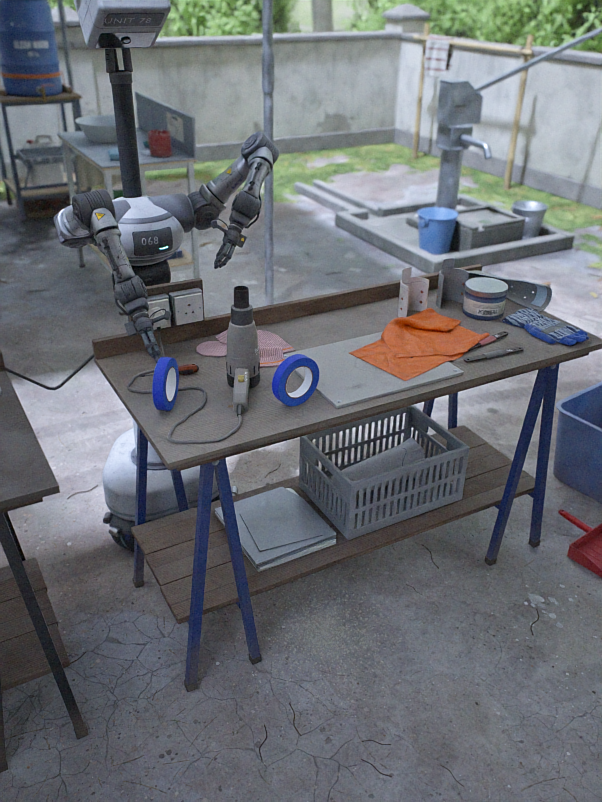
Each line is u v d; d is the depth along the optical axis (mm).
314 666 2116
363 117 8028
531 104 6534
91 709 1986
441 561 2496
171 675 2082
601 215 5996
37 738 1912
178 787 1805
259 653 2106
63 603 2308
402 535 2234
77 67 6484
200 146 7297
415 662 2135
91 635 2201
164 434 1686
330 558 2141
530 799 1797
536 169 6643
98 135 4195
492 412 3339
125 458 2521
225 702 2010
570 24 7958
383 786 1815
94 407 3318
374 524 2229
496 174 7067
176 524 2259
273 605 2312
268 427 1718
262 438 1684
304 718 1972
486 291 2221
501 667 2126
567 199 6418
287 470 2929
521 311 2265
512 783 1830
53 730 1932
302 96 7592
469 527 2649
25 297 4374
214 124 7281
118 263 1787
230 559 2131
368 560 2493
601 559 2513
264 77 3133
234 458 2994
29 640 1870
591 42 7319
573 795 1808
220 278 4698
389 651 2167
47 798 1779
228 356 1842
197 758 1870
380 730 1945
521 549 2555
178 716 1971
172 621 2251
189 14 8430
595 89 5949
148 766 1850
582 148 6176
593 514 2728
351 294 2313
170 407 1769
